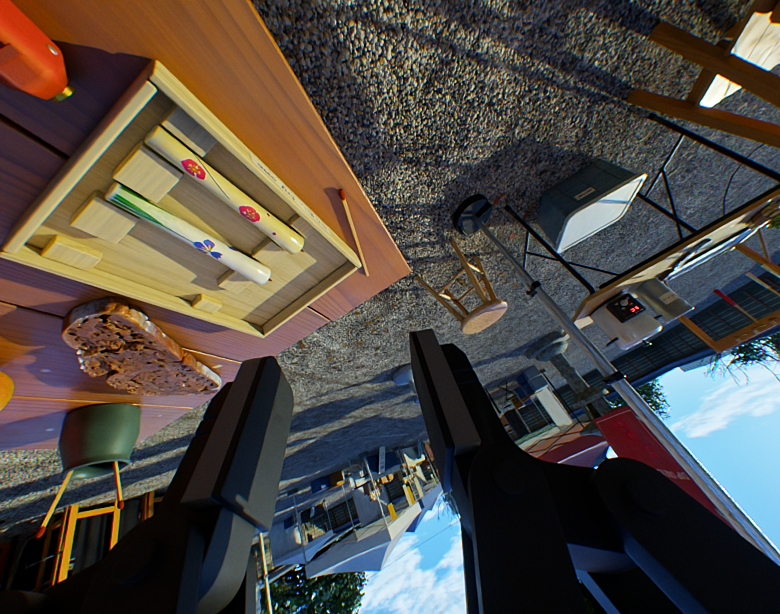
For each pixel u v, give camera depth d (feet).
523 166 4.183
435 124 3.128
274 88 0.477
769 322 3.813
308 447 13.536
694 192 7.565
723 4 3.345
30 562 7.690
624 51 3.325
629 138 4.643
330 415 10.631
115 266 0.591
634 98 3.810
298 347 5.755
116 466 0.911
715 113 3.157
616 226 7.389
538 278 7.962
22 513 6.850
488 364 14.835
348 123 2.762
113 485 7.675
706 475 2.422
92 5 0.343
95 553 7.687
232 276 0.704
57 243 0.496
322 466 20.217
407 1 2.208
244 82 0.455
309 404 8.731
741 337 3.870
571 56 3.105
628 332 3.781
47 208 0.435
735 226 3.602
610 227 7.242
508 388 28.165
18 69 0.311
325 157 0.602
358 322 5.911
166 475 8.720
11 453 4.789
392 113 2.838
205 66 0.424
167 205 0.538
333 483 25.485
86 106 0.408
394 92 2.698
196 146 0.464
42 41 0.325
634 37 3.220
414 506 25.977
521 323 10.992
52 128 0.412
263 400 0.212
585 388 14.053
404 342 7.846
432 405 0.182
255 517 0.174
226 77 0.442
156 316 0.760
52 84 0.336
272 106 0.495
